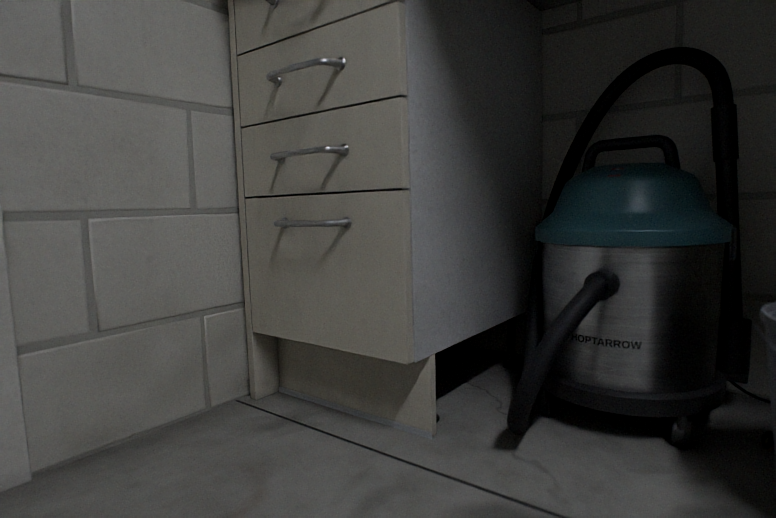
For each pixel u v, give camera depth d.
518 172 1.111
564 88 1.180
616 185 0.829
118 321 0.870
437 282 0.862
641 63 0.990
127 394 0.888
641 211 0.801
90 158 0.823
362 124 0.811
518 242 1.127
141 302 0.901
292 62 0.897
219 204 1.020
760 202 0.971
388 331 0.821
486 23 0.964
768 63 0.940
